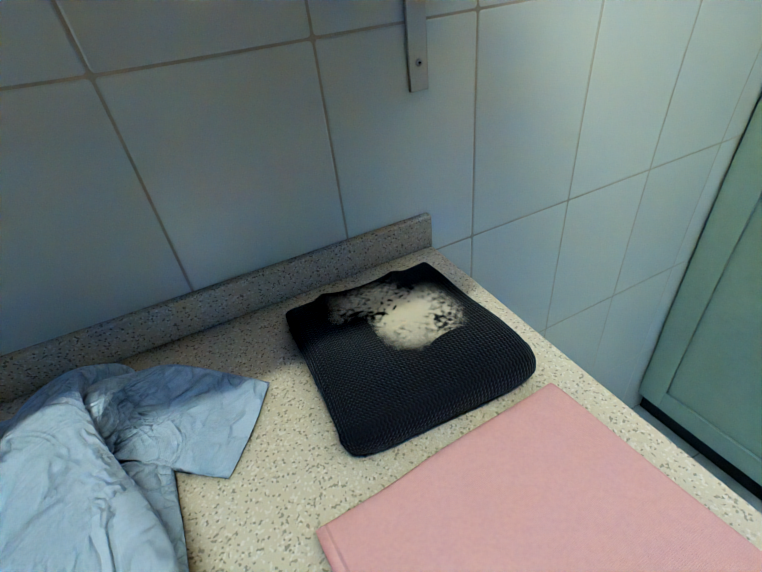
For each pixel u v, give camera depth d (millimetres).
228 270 506
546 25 531
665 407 1247
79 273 434
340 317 466
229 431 386
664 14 609
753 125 829
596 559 271
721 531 277
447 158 566
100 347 466
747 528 289
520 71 548
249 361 463
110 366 378
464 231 647
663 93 692
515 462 327
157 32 365
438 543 287
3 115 350
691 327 1085
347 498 331
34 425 296
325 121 468
